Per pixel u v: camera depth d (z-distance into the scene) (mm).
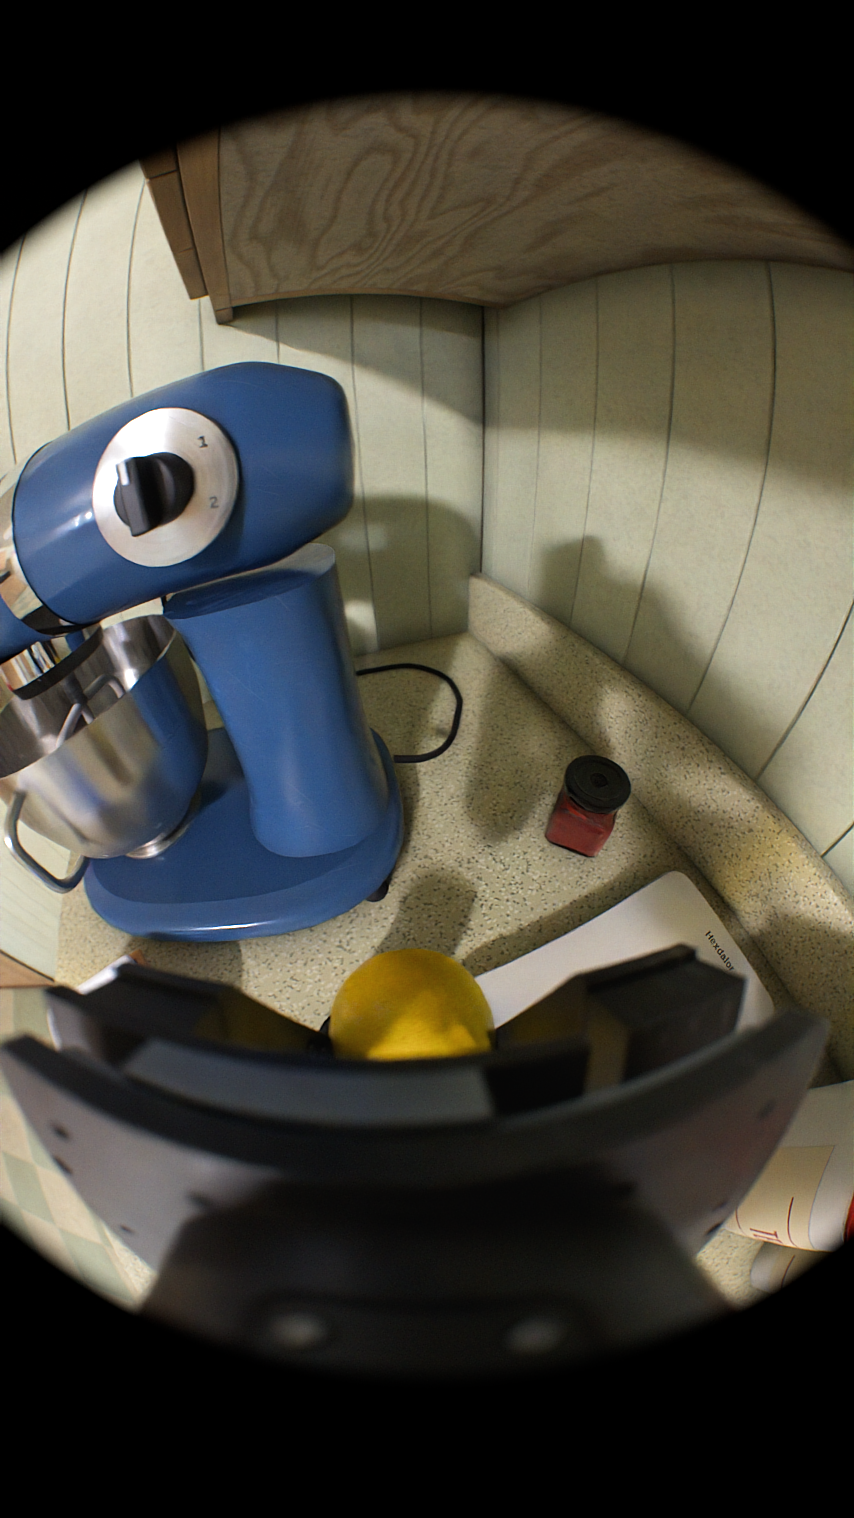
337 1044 94
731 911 240
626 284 116
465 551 502
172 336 165
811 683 161
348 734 239
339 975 232
